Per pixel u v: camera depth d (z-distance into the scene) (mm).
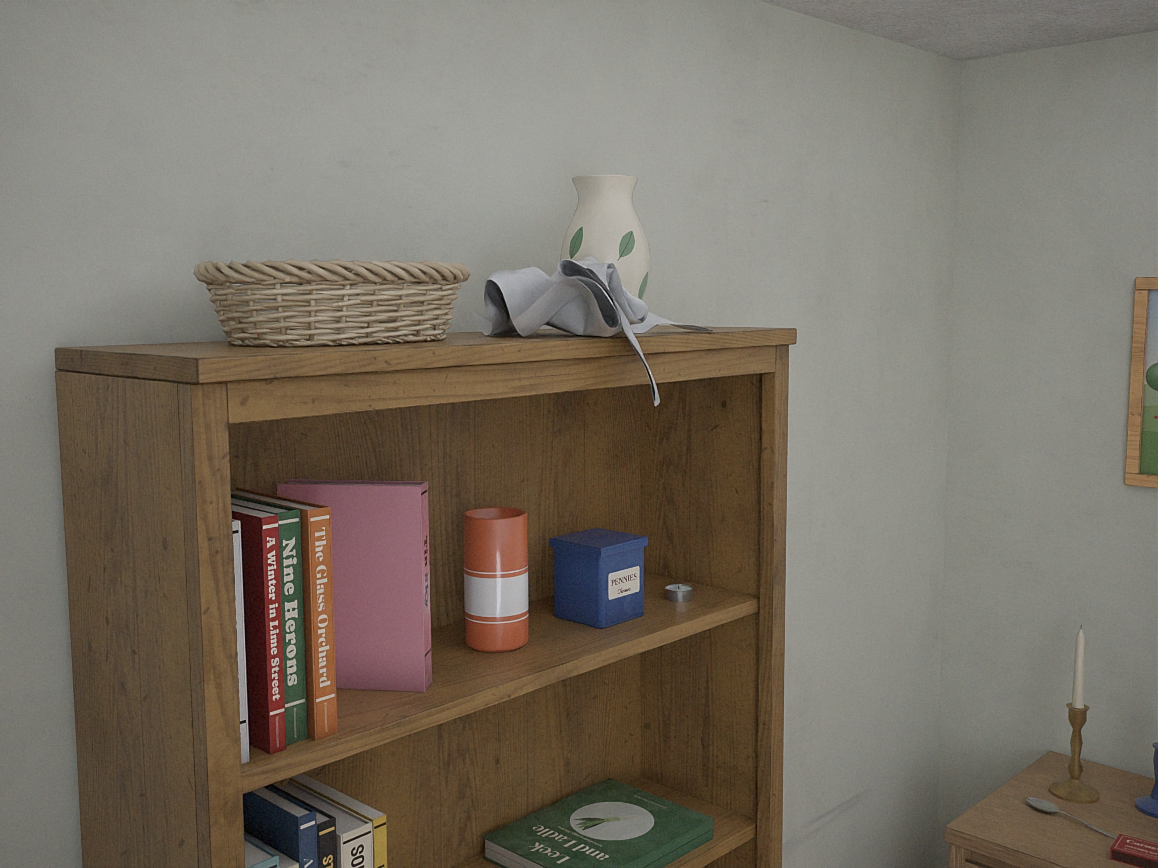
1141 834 2039
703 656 1670
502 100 1513
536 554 1575
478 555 1335
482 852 1541
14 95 1079
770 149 1956
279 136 1280
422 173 1427
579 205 1426
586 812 1589
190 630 962
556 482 1593
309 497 1211
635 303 1310
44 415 1120
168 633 990
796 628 2133
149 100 1171
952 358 2494
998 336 2420
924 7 1959
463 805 1513
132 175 1165
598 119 1647
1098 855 1963
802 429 2096
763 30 1915
